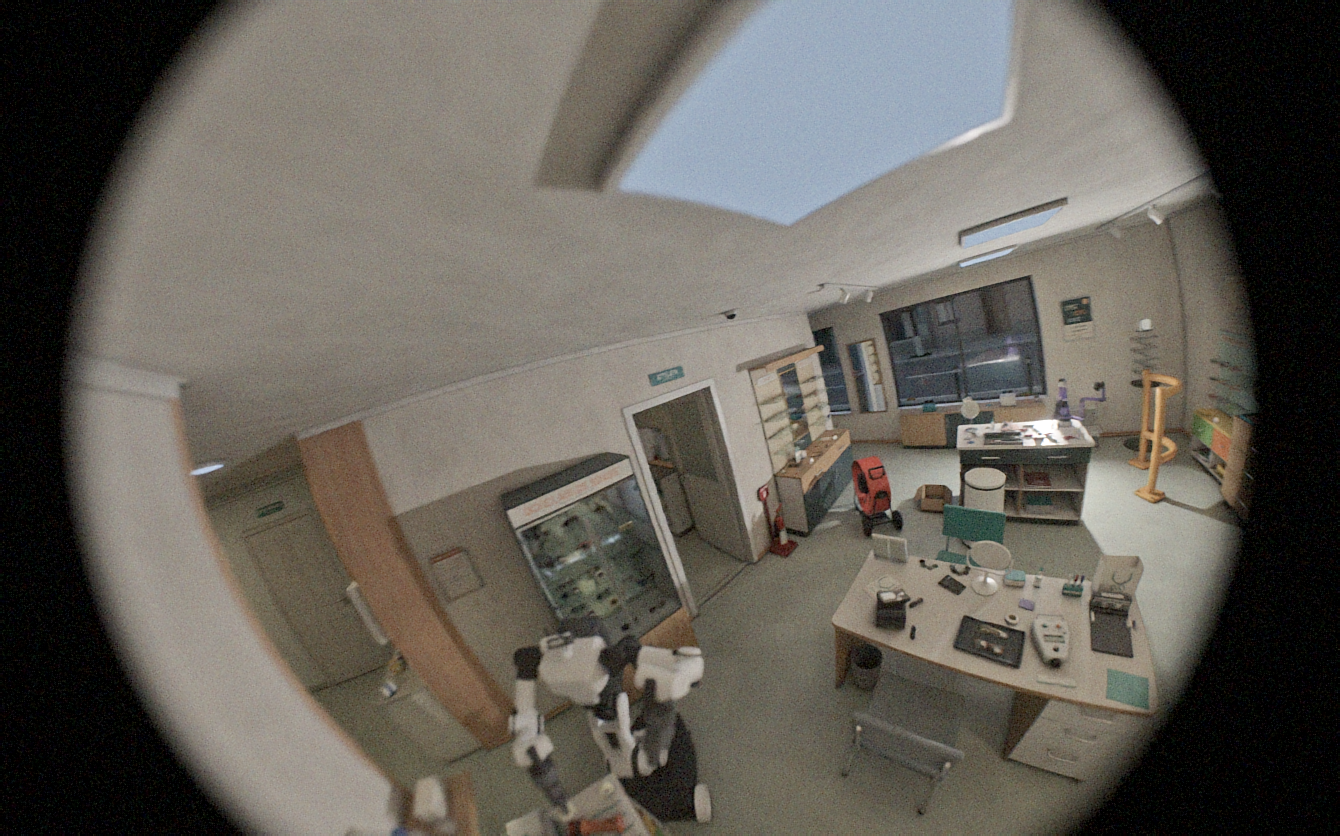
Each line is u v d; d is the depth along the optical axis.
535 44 0.157
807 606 2.038
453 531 1.447
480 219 0.387
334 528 1.060
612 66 0.206
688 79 0.217
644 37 0.178
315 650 1.595
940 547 1.923
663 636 1.726
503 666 1.455
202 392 0.288
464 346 0.986
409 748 1.129
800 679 1.435
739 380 2.906
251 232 0.156
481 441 1.602
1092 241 1.269
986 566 0.906
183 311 0.140
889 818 0.466
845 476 3.489
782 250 1.000
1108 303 1.306
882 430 4.382
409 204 0.285
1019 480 1.606
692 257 0.876
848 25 0.145
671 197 0.458
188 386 0.240
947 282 2.937
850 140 0.347
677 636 1.789
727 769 0.999
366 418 1.233
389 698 1.027
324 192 0.189
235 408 0.442
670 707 0.546
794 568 2.551
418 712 1.096
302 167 0.145
